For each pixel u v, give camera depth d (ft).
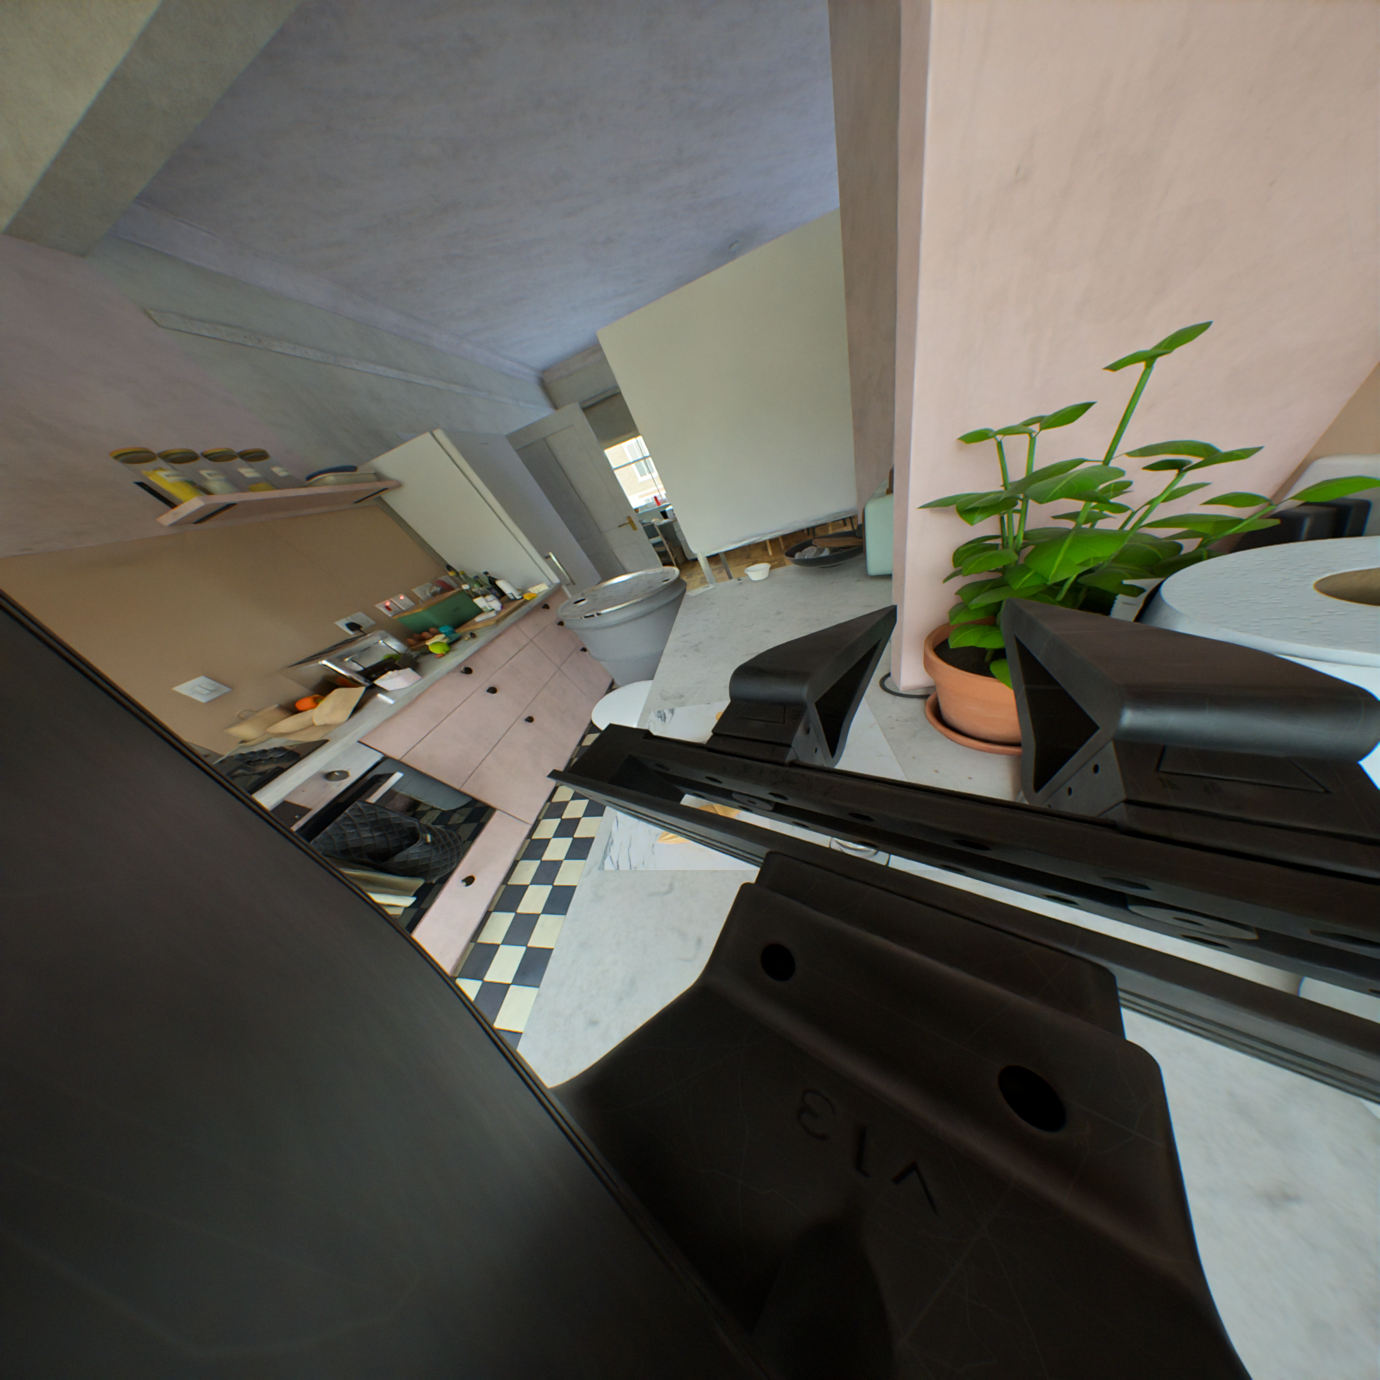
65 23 2.538
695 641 2.634
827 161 7.247
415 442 5.318
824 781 0.205
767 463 4.878
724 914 0.999
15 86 2.746
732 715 0.269
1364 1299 0.427
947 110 0.529
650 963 0.952
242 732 3.702
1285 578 0.449
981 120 0.533
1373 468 0.713
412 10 3.377
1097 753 0.178
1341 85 0.494
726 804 0.323
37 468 3.213
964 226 0.607
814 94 5.683
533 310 8.753
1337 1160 0.496
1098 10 0.469
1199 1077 0.579
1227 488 0.873
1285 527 0.793
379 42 3.504
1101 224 0.595
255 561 4.412
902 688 1.526
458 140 4.576
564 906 3.926
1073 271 0.635
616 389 12.867
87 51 2.613
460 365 8.976
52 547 3.183
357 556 5.532
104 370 3.709
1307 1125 0.522
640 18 4.016
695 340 3.984
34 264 3.476
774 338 3.934
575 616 4.717
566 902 3.959
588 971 0.980
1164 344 0.441
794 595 2.811
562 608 5.490
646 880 1.155
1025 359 0.726
